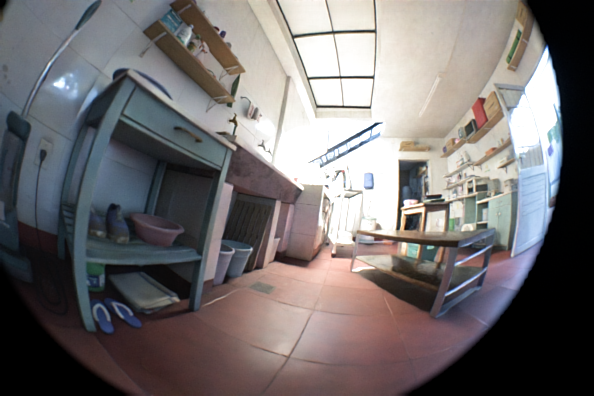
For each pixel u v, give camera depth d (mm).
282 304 707
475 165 1773
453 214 2389
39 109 318
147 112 426
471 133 1851
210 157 667
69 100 463
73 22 373
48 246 264
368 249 2440
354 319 506
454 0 779
